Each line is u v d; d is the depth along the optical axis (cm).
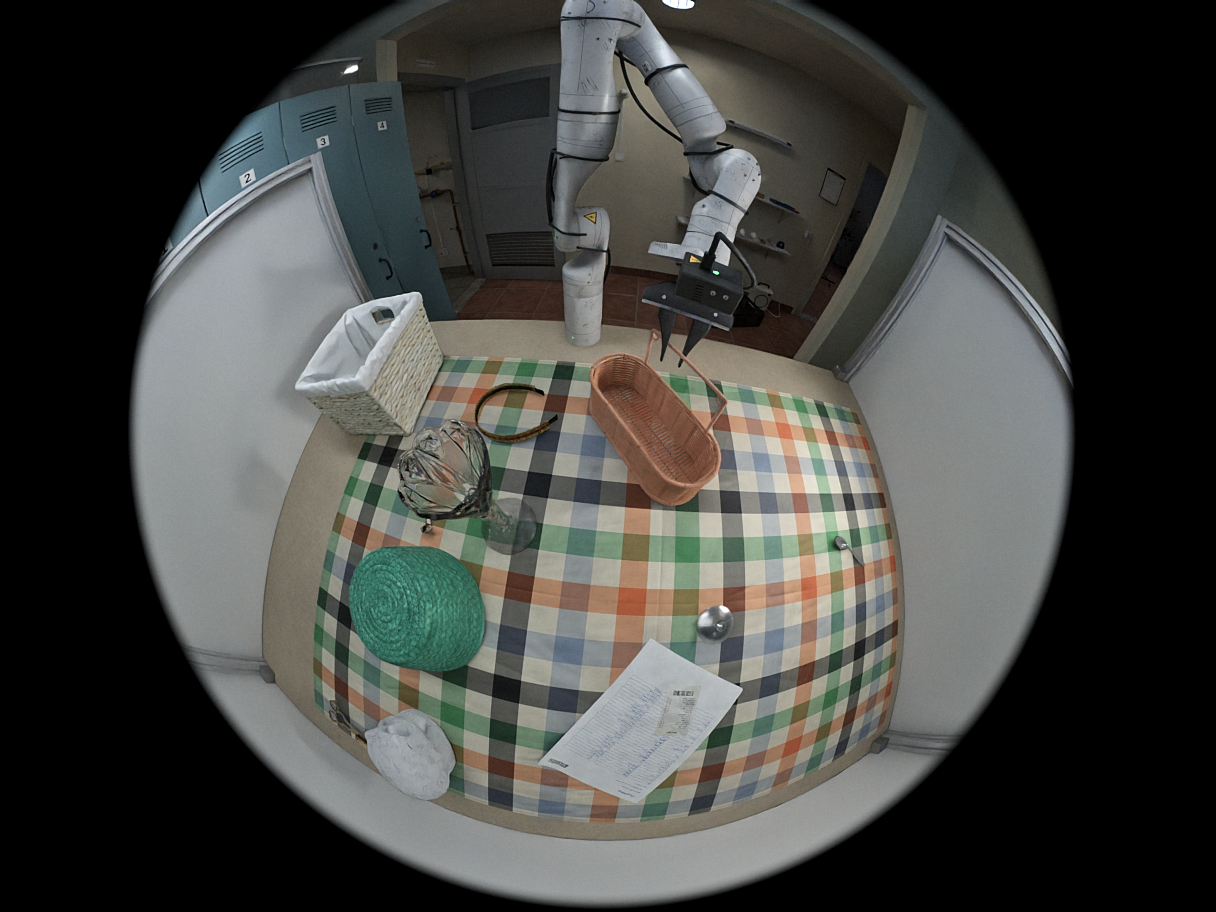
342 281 48.5
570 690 28.4
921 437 36.8
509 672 29.2
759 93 67.5
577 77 13.9
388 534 38.5
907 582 31.2
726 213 25.8
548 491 45.9
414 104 75.5
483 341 66.1
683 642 33.0
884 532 40.6
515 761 19.4
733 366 65.4
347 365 45.7
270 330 28.1
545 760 19.6
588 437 52.0
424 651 21.0
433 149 125.9
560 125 22.0
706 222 27.3
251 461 26.1
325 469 43.3
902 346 42.5
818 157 96.0
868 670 22.8
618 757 21.2
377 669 24.1
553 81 76.6
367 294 58.4
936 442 31.4
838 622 31.4
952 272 17.6
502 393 56.8
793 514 44.5
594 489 46.5
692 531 43.1
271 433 33.0
